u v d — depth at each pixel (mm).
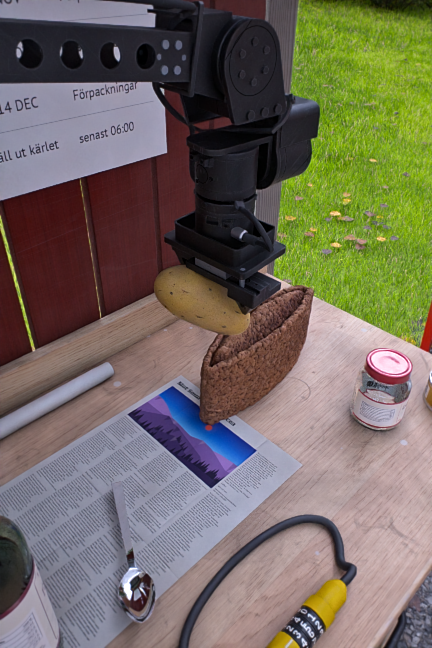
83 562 583
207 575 573
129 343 896
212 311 514
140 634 523
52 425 750
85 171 706
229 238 477
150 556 589
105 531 614
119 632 524
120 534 611
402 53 7193
